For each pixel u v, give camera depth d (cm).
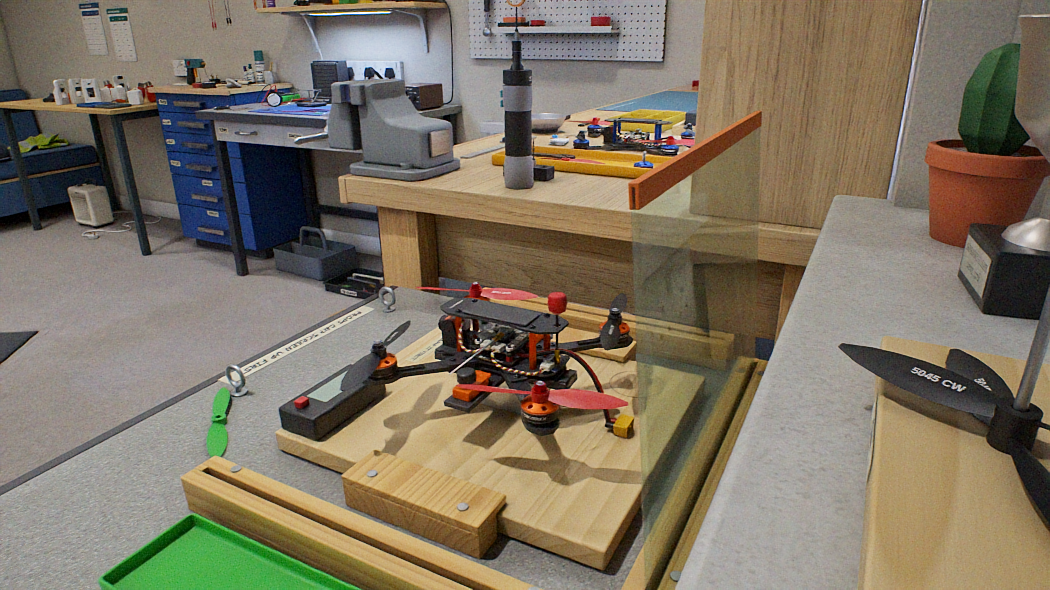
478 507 45.2
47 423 196.1
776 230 67.7
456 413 57.8
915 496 18.8
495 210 82.8
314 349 73.9
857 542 19.2
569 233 86.6
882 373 23.6
